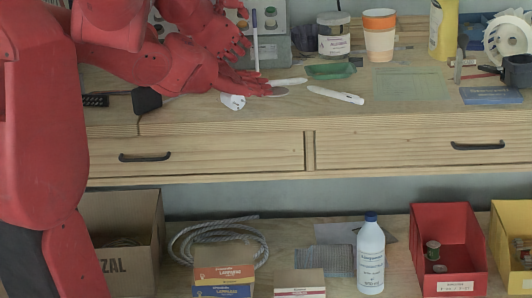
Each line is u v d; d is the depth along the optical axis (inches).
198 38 58.46
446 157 64.20
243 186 92.52
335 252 81.70
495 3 83.17
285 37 71.03
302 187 92.41
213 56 58.38
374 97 64.33
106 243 84.13
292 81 67.83
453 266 78.87
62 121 41.96
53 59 40.65
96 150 64.63
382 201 92.92
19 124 39.18
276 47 71.41
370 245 73.11
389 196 92.64
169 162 64.92
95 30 41.38
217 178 65.42
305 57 74.52
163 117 62.80
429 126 63.14
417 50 74.96
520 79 64.19
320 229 86.82
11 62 38.15
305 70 69.39
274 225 88.12
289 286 74.50
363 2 83.44
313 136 63.78
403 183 91.91
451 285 73.92
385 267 79.46
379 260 73.94
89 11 39.95
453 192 92.24
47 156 41.32
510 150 63.82
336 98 64.69
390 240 84.07
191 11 55.03
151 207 86.15
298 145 64.05
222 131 62.08
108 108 65.18
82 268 47.49
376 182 91.94
